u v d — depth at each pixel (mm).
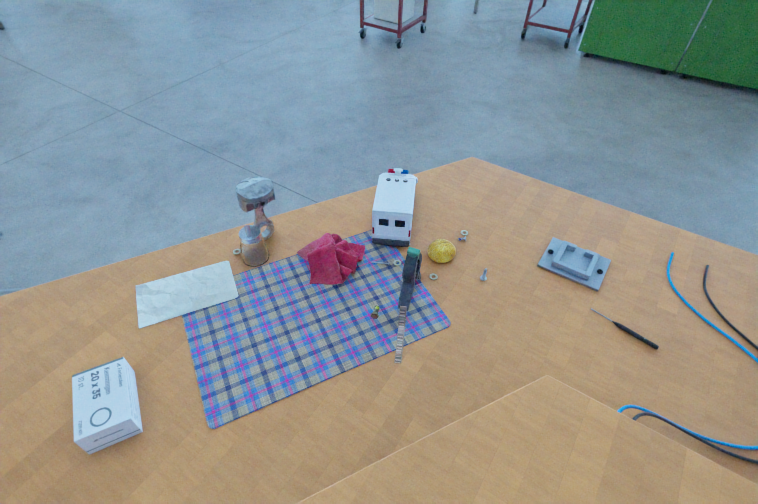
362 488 582
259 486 791
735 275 1140
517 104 3542
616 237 1232
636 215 1296
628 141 3176
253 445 839
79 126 3266
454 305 1067
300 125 3308
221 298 1074
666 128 3296
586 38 4012
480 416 648
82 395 843
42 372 943
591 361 967
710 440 844
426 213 1298
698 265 1162
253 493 783
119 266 1148
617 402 903
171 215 2607
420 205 1322
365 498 574
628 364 963
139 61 4028
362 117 3394
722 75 3646
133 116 3372
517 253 1188
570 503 572
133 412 840
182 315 1041
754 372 953
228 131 3242
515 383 929
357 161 2996
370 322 1030
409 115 3418
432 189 1375
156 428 861
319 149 3092
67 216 2594
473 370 949
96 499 778
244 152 3059
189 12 4885
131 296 1081
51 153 3027
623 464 605
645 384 931
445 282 1117
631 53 3893
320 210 1304
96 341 994
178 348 982
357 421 871
